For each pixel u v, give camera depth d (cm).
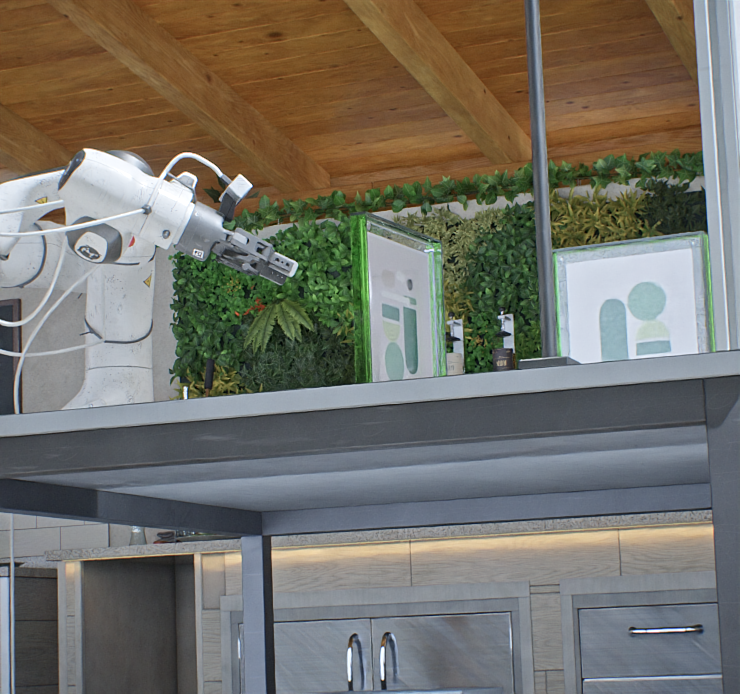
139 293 315.7
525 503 371.6
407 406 228.0
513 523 542.9
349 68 636.3
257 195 725.0
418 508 379.2
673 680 522.8
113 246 277.7
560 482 347.4
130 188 272.1
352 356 659.5
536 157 228.4
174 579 654.3
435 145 696.8
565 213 636.0
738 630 210.9
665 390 217.2
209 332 682.5
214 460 238.6
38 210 293.1
